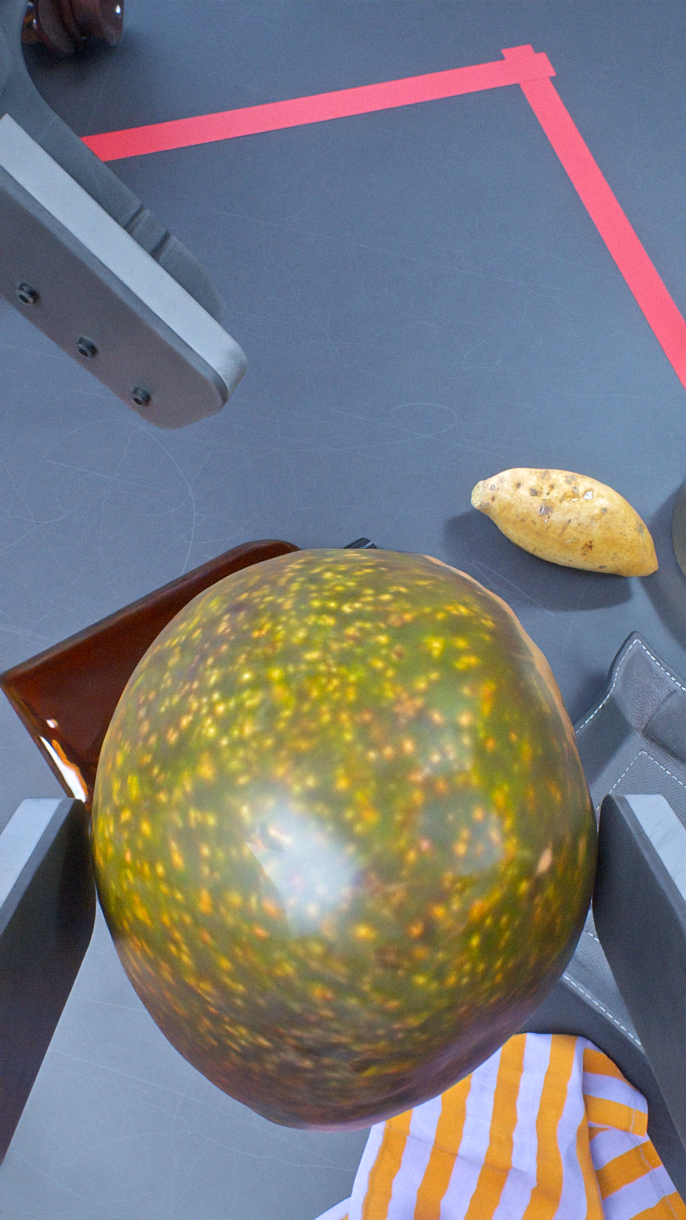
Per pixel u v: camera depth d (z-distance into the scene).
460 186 0.641
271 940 0.089
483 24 0.701
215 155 0.634
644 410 0.585
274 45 0.676
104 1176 0.413
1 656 0.495
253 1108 0.106
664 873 0.098
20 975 0.094
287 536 0.534
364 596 0.111
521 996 0.100
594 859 0.110
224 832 0.092
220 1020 0.096
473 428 0.570
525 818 0.096
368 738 0.094
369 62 0.677
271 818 0.090
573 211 0.640
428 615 0.109
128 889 0.100
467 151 0.653
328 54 0.677
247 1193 0.415
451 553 0.538
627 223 0.640
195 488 0.540
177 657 0.109
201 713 0.099
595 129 0.670
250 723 0.096
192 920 0.093
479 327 0.599
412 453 0.560
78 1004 0.437
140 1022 0.436
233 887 0.091
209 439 0.553
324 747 0.093
